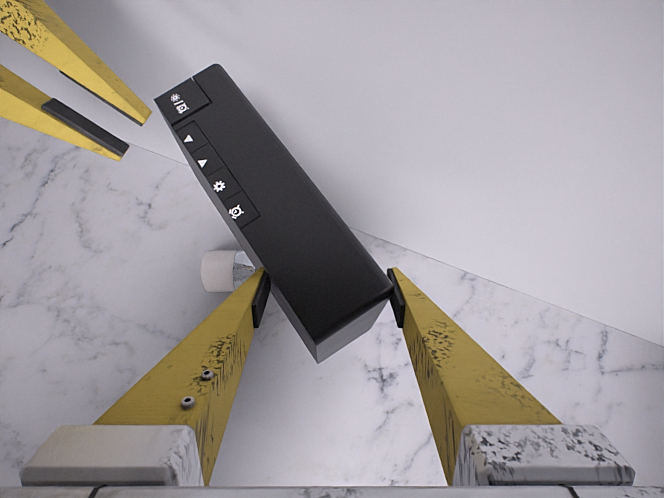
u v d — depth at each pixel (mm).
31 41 130
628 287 350
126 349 414
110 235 455
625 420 412
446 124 250
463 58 202
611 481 64
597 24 163
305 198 158
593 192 256
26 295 428
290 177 162
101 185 476
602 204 263
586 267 346
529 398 85
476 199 315
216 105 178
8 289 429
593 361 431
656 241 277
